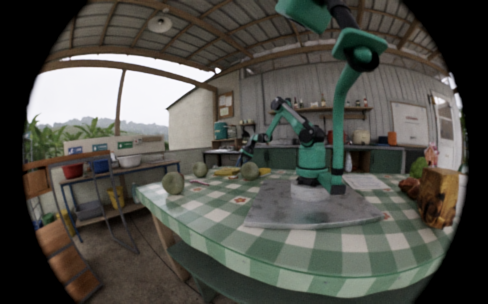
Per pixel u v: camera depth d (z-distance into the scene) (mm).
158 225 588
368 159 1390
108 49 901
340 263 149
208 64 2866
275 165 2093
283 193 475
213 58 2623
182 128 4255
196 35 1681
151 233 1176
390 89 1273
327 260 166
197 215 366
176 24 1224
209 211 394
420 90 773
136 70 1506
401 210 206
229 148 3131
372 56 81
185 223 320
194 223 322
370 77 1468
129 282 461
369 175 595
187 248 562
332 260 162
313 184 386
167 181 496
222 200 478
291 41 2019
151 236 1124
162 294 483
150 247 949
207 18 1276
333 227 253
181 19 1148
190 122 3989
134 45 1284
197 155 2875
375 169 1295
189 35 1603
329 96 1987
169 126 4737
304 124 374
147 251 882
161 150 2117
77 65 503
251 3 1030
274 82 2495
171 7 785
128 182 1614
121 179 1510
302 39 1893
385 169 1204
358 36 63
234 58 2755
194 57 2412
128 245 872
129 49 1247
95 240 697
